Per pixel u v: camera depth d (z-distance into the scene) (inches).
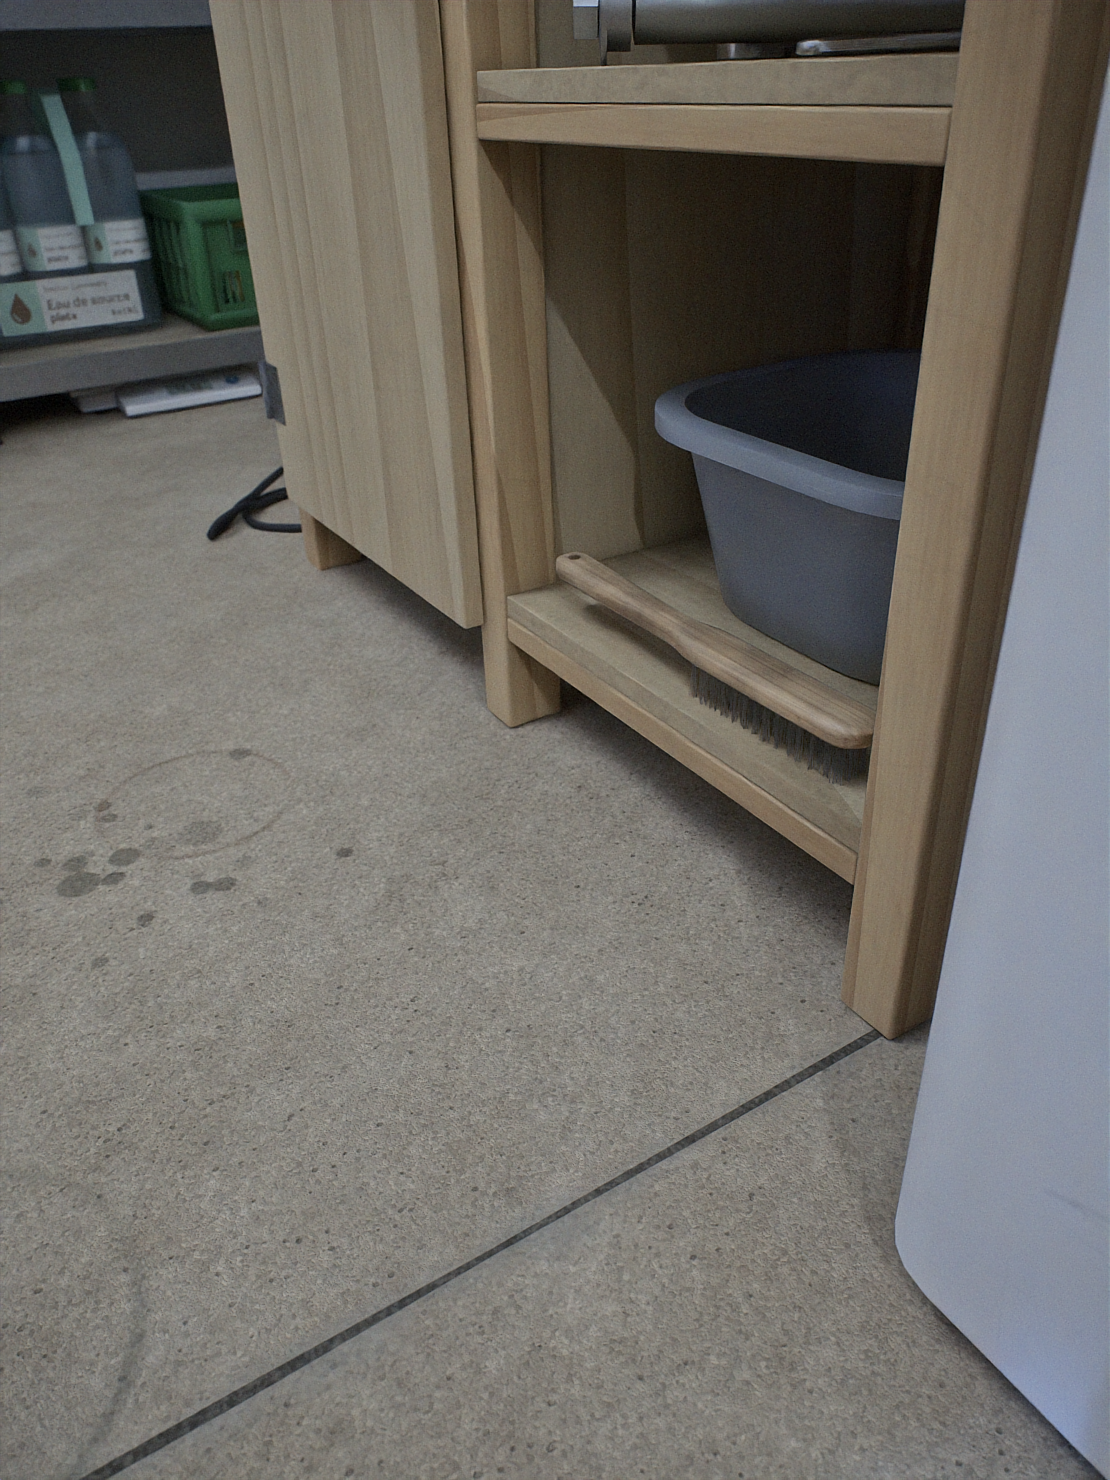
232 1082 21.48
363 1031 22.50
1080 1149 12.84
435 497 30.51
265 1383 16.46
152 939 25.13
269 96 32.06
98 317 63.36
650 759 30.87
